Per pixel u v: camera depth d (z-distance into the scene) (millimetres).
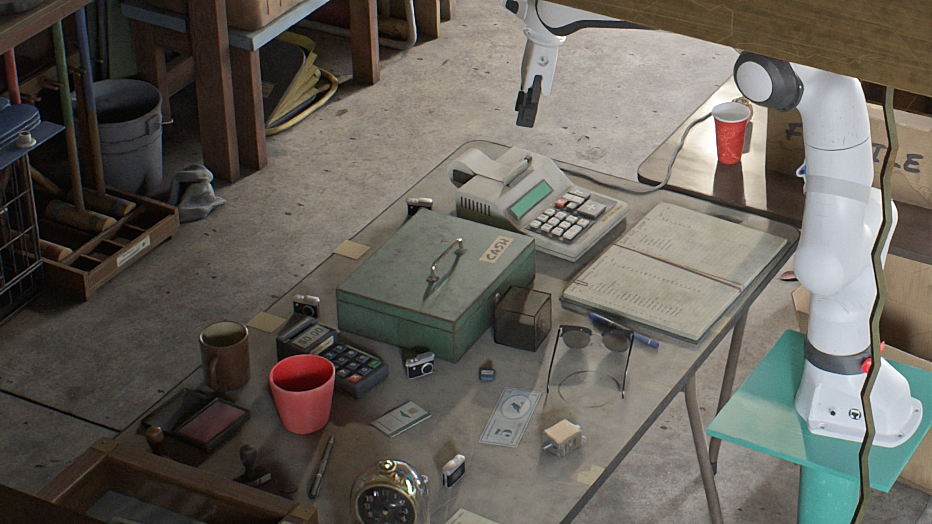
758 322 5259
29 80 5155
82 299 5195
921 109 4526
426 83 6225
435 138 5953
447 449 3584
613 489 4678
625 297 3974
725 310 3975
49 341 5043
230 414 3613
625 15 840
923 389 3833
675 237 4167
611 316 3942
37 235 5134
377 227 4166
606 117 6105
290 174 5748
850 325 3641
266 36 5605
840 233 3523
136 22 5707
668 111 6154
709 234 4183
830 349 3665
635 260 4084
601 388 3753
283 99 5955
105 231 5348
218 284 5282
